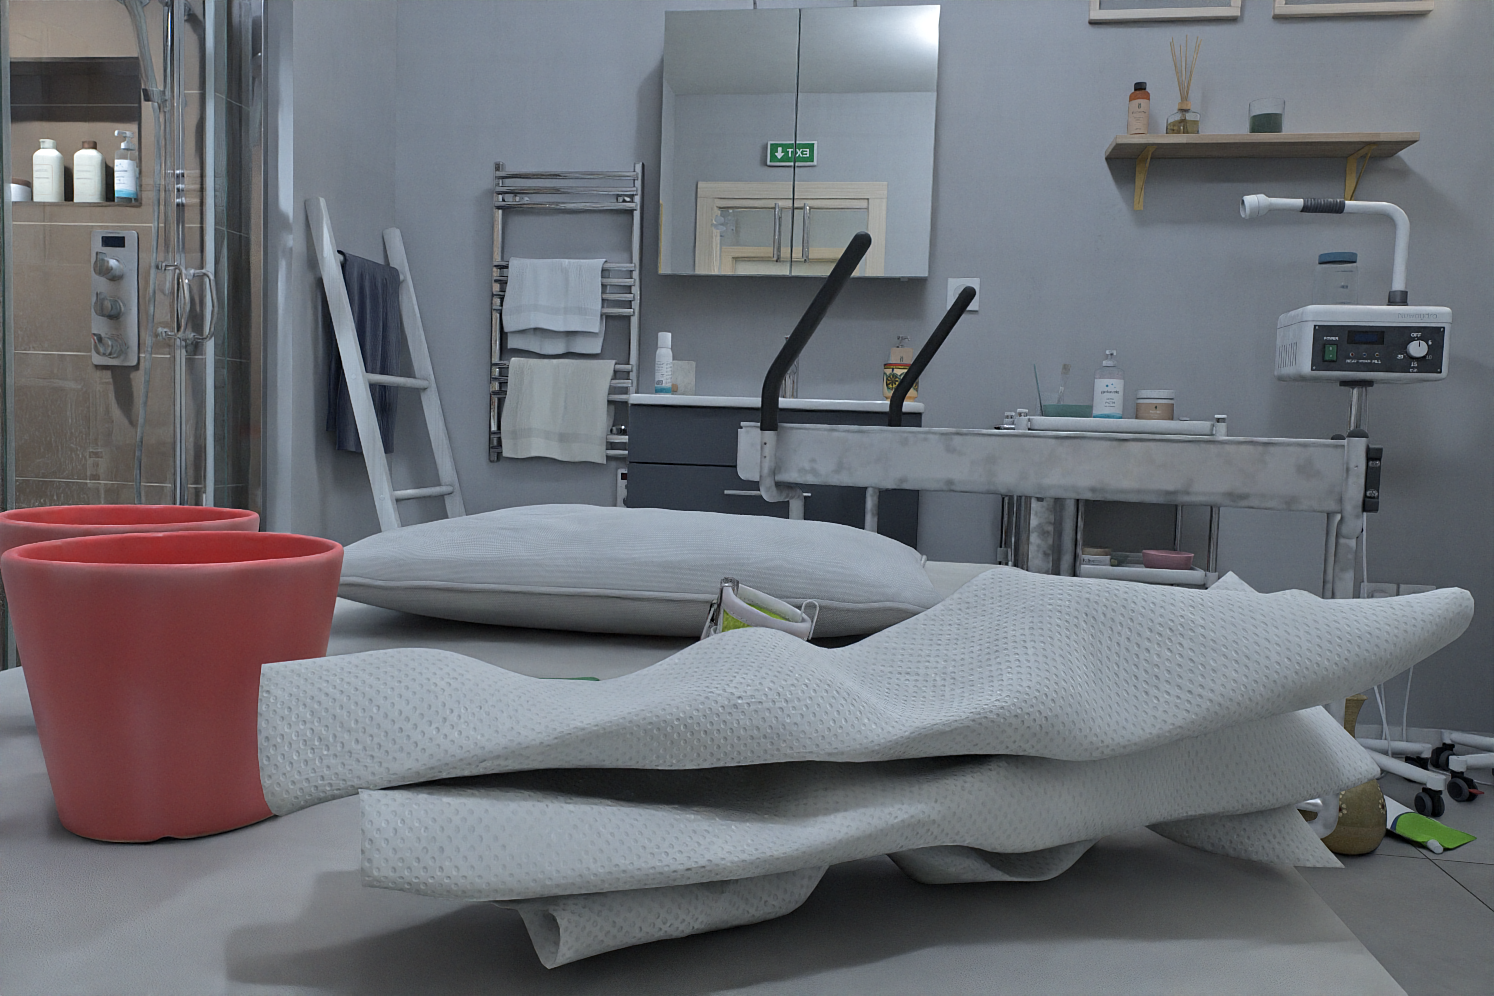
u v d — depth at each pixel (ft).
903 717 1.011
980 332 9.556
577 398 9.778
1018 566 6.263
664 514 2.626
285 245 8.623
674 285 9.921
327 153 9.065
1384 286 9.070
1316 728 1.337
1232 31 9.129
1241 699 1.044
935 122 9.511
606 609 2.417
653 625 2.437
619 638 2.520
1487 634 9.108
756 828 0.970
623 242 9.966
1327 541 6.231
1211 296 9.267
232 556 1.475
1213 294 9.264
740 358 9.872
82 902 1.074
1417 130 8.971
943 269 9.571
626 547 2.450
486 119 10.086
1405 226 8.258
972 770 1.046
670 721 0.953
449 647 2.422
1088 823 1.112
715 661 1.073
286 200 8.601
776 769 1.131
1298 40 9.061
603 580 2.409
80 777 1.204
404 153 10.217
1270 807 1.261
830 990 0.949
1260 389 9.252
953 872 1.117
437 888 0.851
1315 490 4.849
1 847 1.202
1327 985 1.037
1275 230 9.166
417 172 10.210
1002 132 9.436
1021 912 1.122
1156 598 1.116
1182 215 9.264
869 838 0.967
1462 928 5.980
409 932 1.031
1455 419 9.050
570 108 9.968
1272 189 9.152
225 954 0.979
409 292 10.032
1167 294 9.316
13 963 0.955
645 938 0.953
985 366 9.566
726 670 1.037
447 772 0.906
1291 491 4.890
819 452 5.865
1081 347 9.441
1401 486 9.137
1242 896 1.226
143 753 1.192
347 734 0.923
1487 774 8.864
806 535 2.493
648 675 1.092
